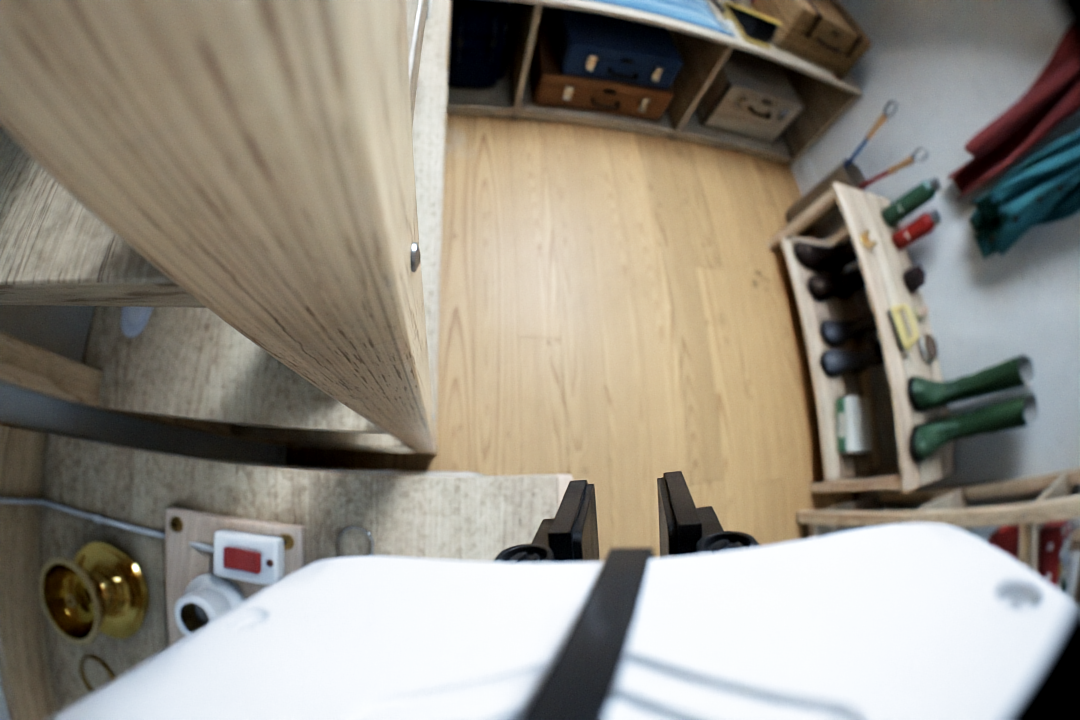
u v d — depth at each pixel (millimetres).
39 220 71
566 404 1302
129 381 397
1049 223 523
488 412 1276
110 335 411
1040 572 311
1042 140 492
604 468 1245
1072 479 377
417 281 136
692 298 1461
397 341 102
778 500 1236
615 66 1420
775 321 1465
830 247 1369
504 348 1345
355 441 763
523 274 1433
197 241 54
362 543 337
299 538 319
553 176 1581
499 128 1642
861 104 1262
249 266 62
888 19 987
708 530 84
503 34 1395
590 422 1289
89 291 71
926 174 1003
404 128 74
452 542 344
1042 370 563
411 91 92
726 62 1500
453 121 1637
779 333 1449
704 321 1435
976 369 825
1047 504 339
